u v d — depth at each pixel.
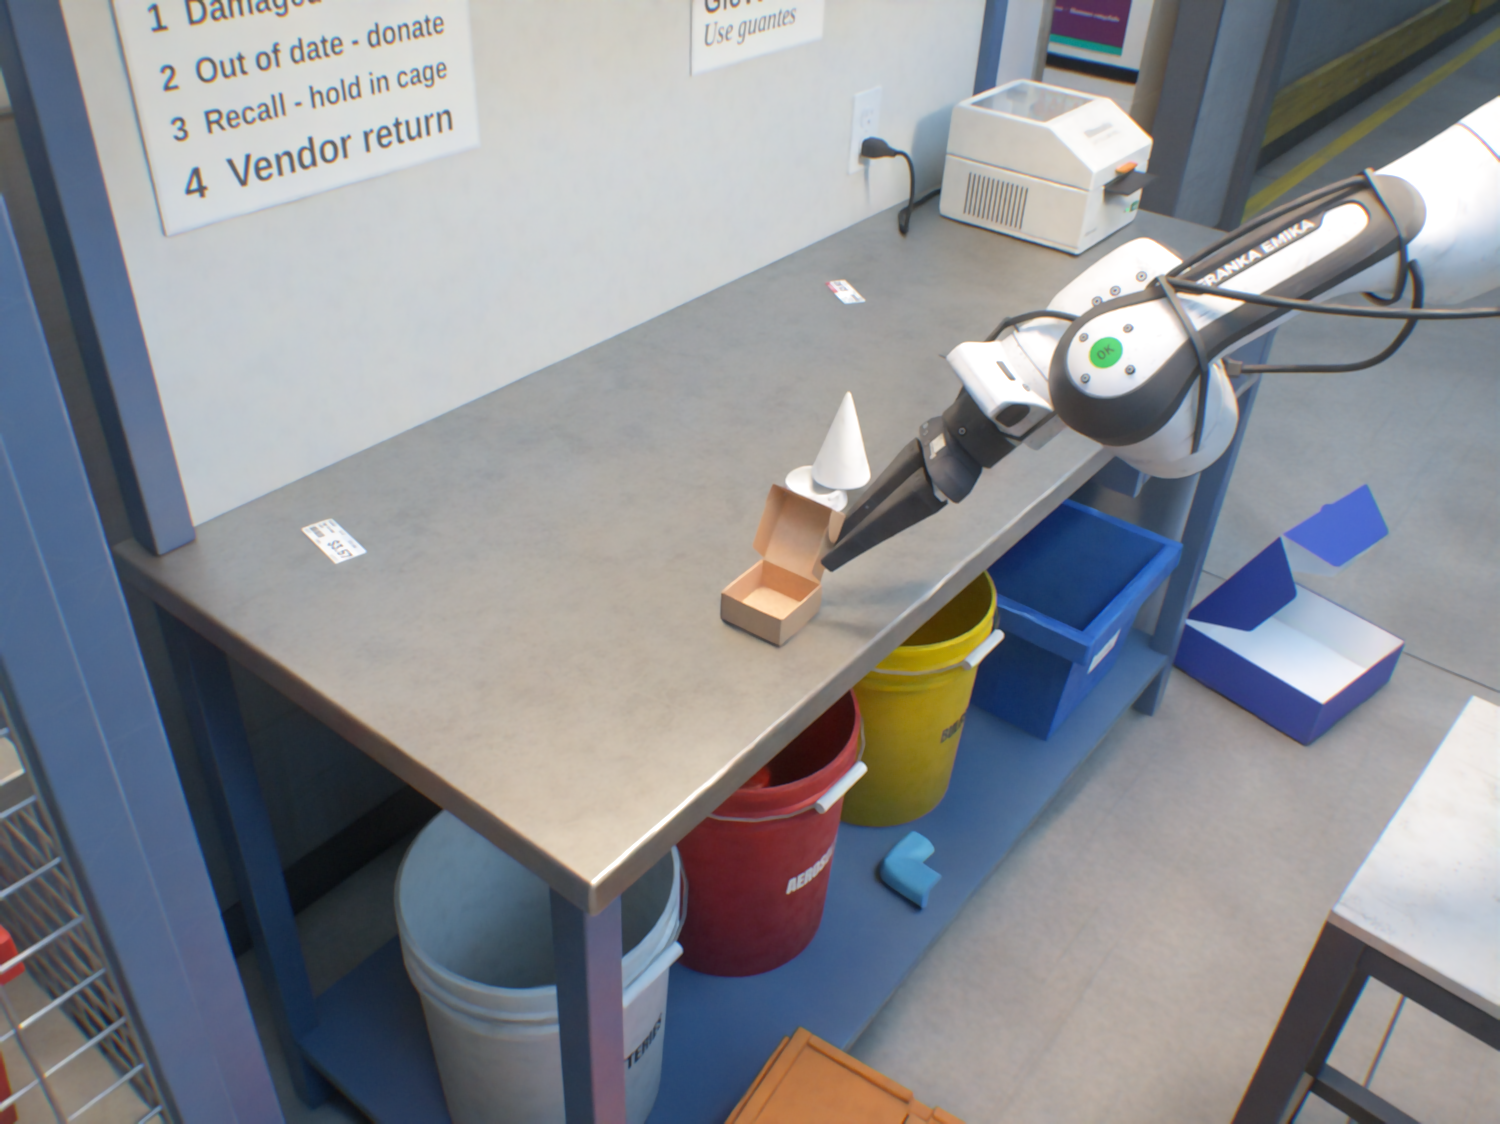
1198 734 2.355
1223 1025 1.849
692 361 1.534
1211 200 4.132
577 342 1.531
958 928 1.969
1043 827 2.148
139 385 1.082
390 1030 1.618
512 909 1.583
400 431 1.362
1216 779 2.261
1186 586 2.215
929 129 1.999
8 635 0.616
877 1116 1.423
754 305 1.674
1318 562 2.518
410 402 1.357
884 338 1.608
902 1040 1.806
